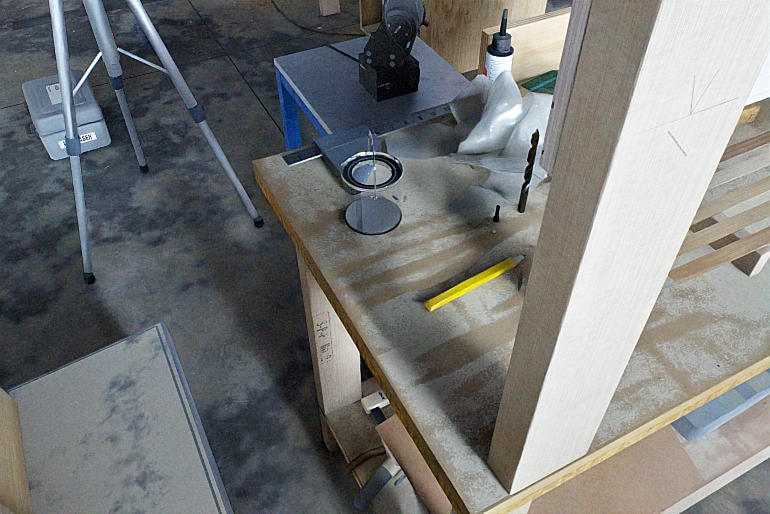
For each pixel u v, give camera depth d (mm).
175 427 1170
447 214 849
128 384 1242
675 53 281
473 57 2466
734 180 895
